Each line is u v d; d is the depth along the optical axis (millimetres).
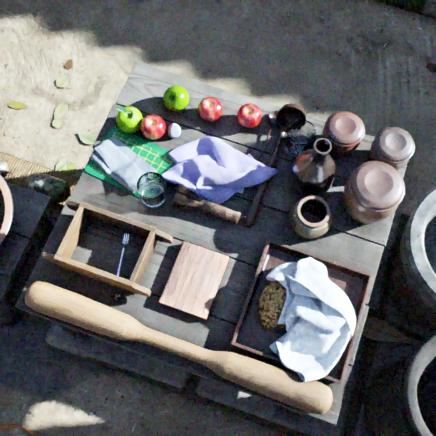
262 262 1750
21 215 2116
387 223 1845
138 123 1889
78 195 1855
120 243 1804
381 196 1678
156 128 1867
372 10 2867
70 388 2235
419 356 1625
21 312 2329
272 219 1841
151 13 2834
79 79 2700
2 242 1895
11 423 2188
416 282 1867
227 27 2815
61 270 1771
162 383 2143
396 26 2837
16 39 2767
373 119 2660
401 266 1973
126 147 1909
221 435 2188
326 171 1742
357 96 2699
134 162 1892
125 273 1772
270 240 1774
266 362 1691
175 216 1838
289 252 1783
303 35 2808
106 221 1789
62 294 1668
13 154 2564
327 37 2807
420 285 1847
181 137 1933
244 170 1856
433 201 1916
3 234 1901
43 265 1775
